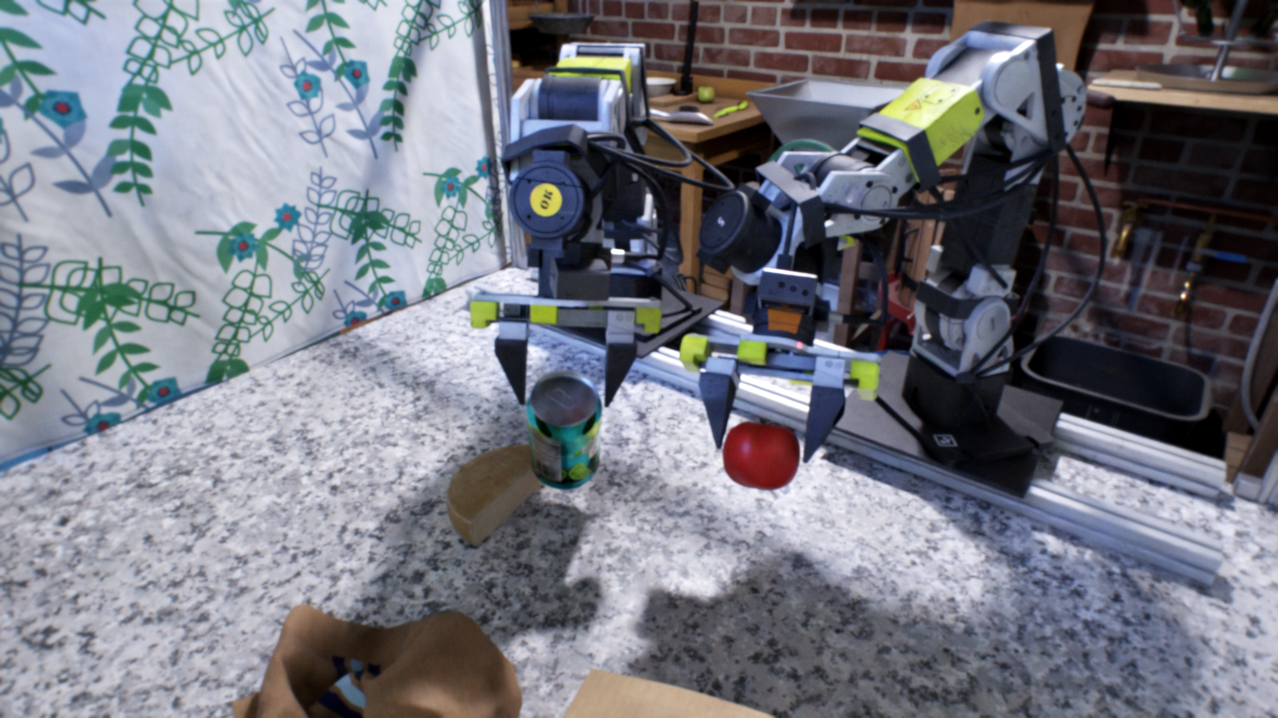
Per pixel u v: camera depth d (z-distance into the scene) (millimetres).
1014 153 646
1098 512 667
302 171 948
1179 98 1611
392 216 1074
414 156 1076
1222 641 576
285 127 914
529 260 612
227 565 645
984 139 678
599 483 749
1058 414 804
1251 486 725
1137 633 583
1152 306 2148
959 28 2096
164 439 815
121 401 842
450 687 457
